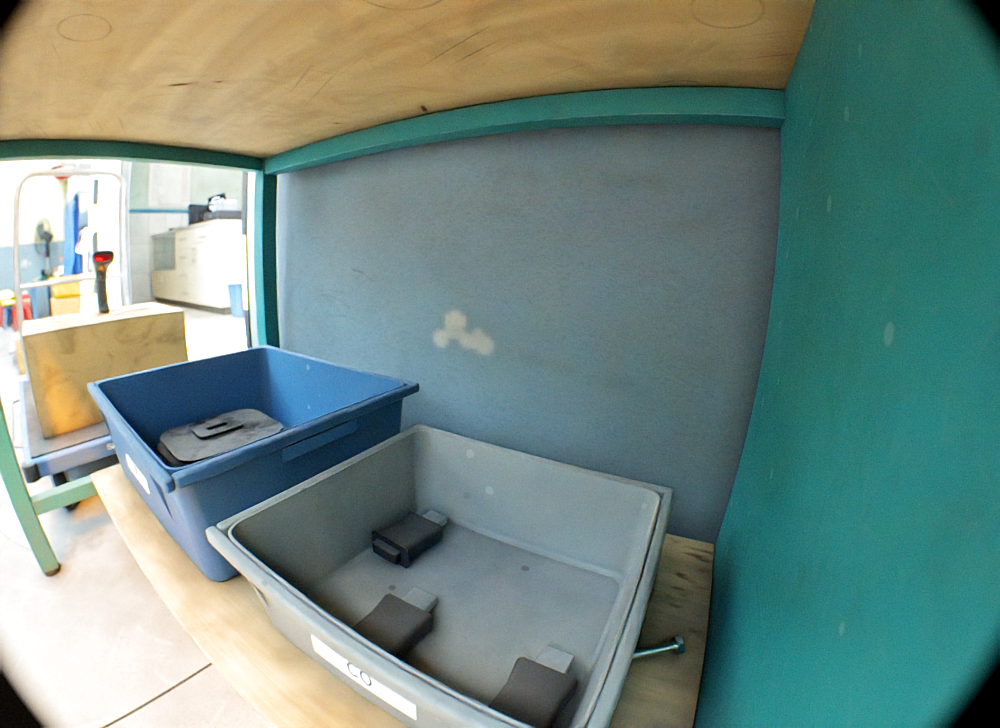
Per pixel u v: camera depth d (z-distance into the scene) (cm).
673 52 32.5
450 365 69.5
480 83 44.9
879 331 14.0
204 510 35.0
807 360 25.3
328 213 77.8
